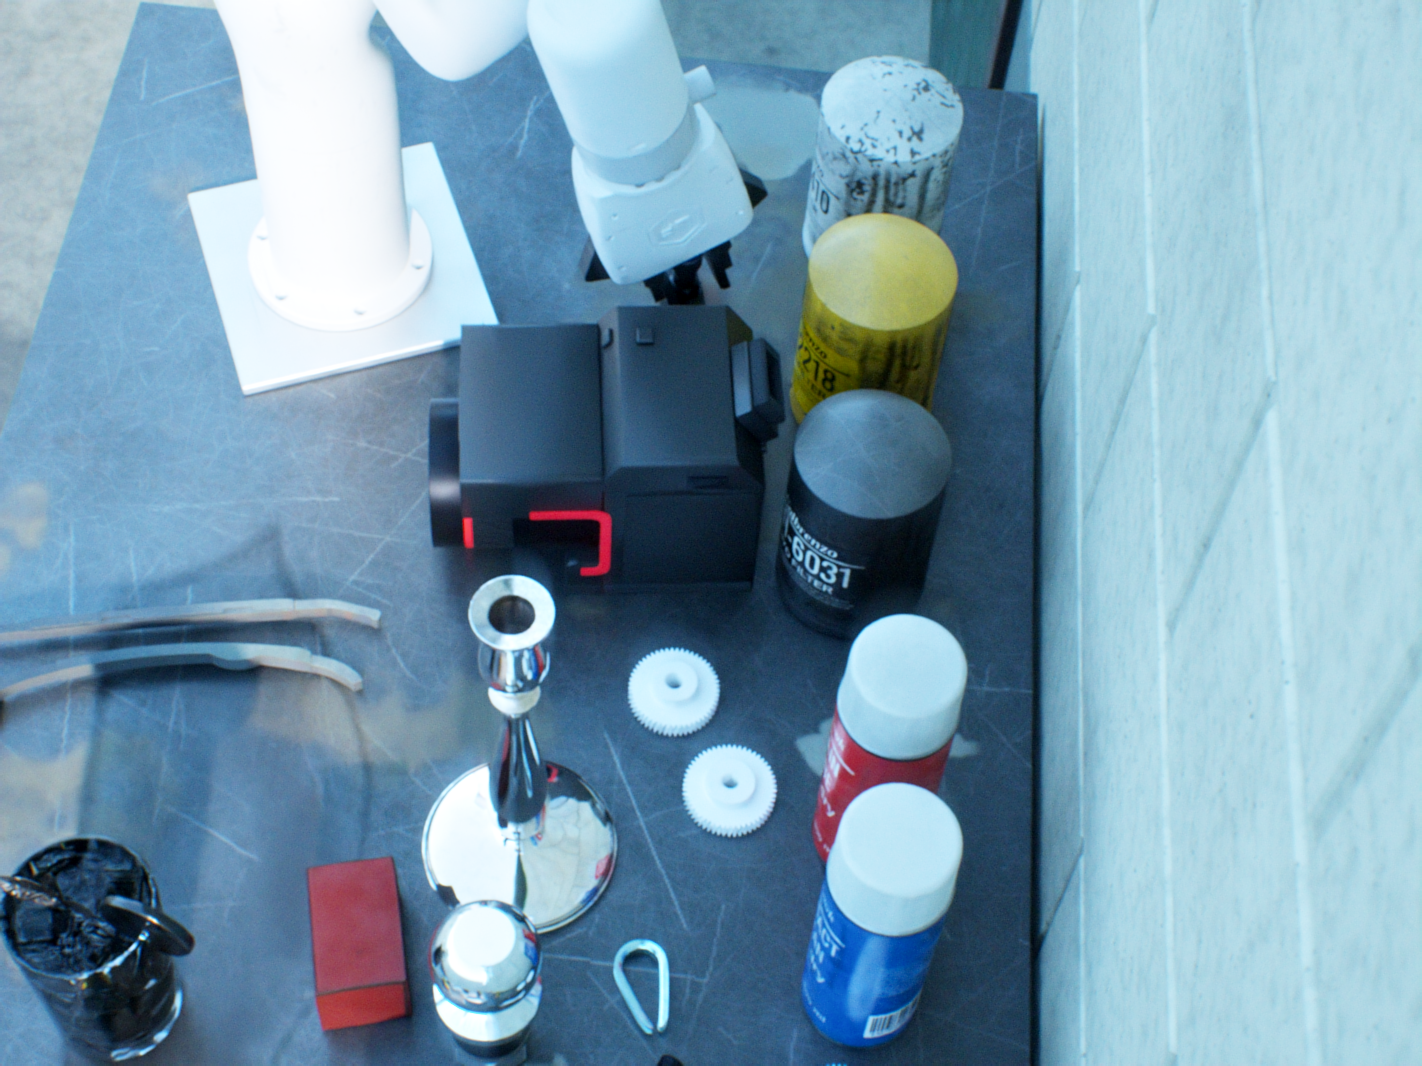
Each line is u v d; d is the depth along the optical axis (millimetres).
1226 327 994
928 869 1124
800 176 1646
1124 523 1191
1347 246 807
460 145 1645
